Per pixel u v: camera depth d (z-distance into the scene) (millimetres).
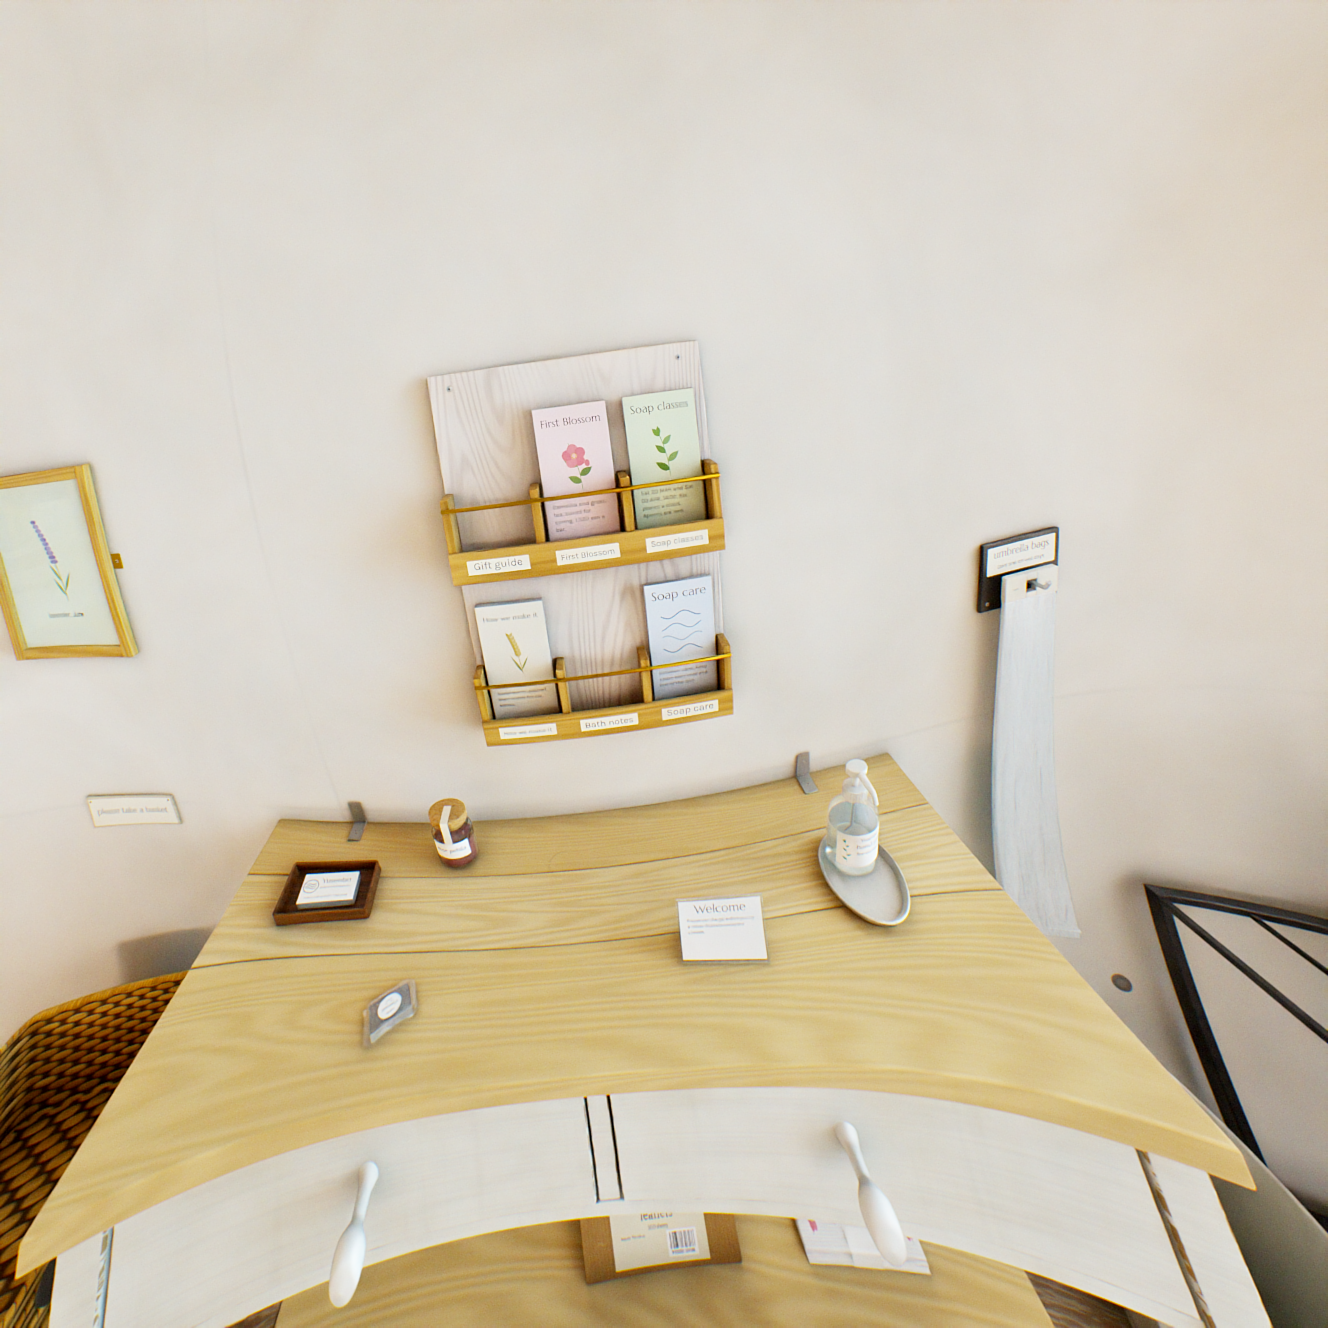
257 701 888
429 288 809
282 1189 538
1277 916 868
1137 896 903
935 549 837
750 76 765
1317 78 749
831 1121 518
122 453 846
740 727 875
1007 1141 512
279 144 789
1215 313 785
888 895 621
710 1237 754
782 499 832
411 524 846
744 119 774
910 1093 495
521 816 902
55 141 790
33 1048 877
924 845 681
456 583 790
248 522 852
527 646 832
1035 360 800
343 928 684
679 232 794
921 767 883
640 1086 504
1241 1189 835
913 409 814
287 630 871
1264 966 906
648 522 815
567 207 794
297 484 844
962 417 813
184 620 875
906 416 815
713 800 873
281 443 838
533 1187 534
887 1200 490
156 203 800
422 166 791
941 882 630
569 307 809
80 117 785
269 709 889
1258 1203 826
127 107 783
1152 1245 513
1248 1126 901
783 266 796
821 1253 760
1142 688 860
